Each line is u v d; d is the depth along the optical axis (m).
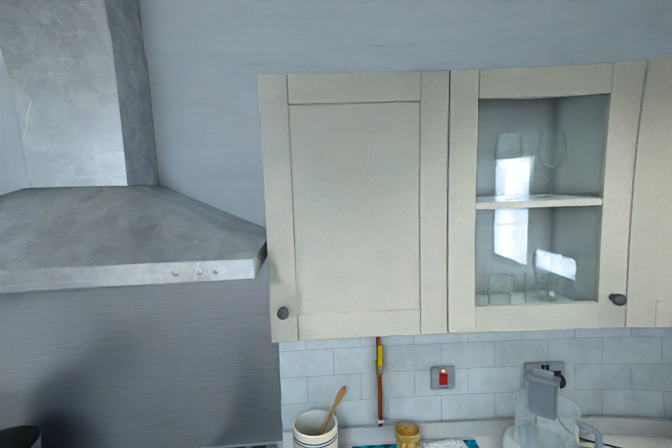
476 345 1.474
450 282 1.101
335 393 1.463
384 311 1.099
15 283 0.859
